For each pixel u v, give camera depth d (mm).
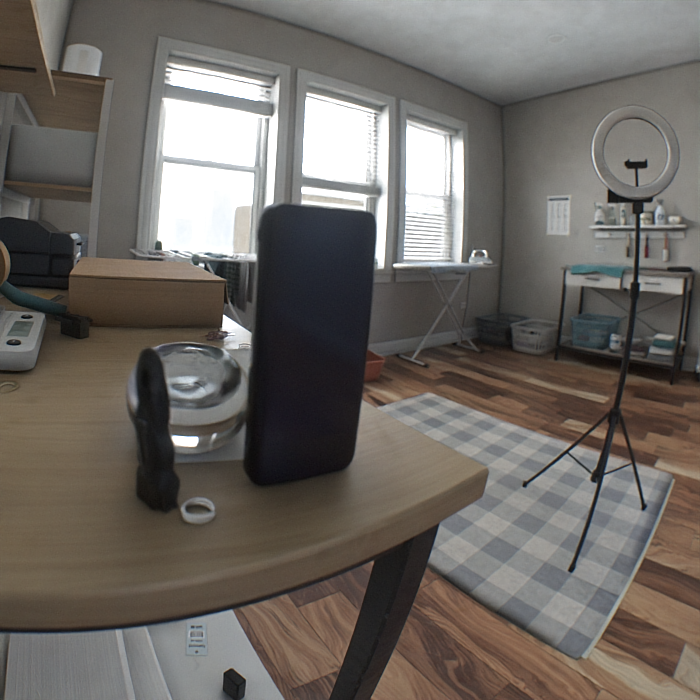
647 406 1674
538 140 3838
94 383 364
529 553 839
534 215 3859
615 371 2415
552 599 609
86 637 340
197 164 2910
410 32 2992
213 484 220
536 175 3858
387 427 309
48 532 149
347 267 243
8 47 720
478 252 4015
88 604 114
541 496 1139
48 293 803
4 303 648
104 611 116
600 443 1426
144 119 2580
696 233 2165
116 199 2495
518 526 995
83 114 1549
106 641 342
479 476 221
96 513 174
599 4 1970
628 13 1930
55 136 1174
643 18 1907
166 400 201
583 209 3302
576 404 1961
